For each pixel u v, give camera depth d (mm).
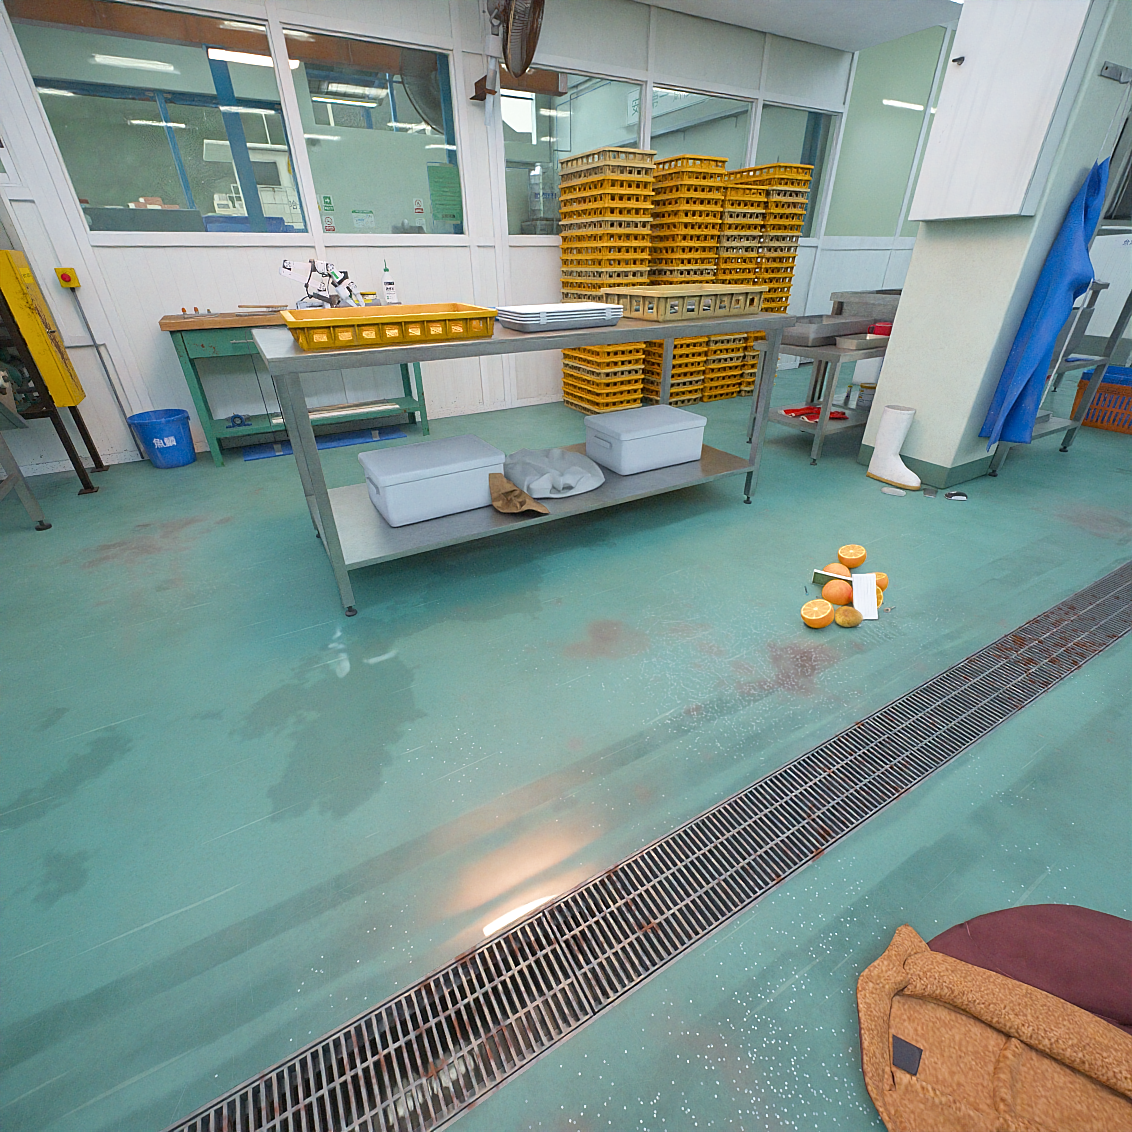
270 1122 773
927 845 1123
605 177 3307
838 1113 774
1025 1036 821
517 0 2833
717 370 4599
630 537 2367
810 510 2599
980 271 2430
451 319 1622
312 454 1580
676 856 1127
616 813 1195
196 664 1649
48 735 1407
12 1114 781
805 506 2641
